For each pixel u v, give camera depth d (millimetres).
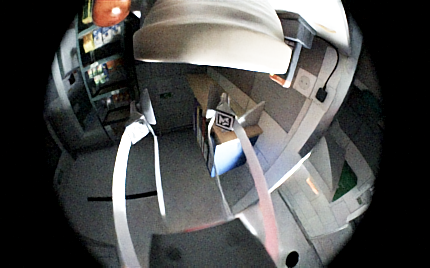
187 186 1457
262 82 532
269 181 581
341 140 484
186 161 1760
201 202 1315
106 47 794
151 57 86
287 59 106
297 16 124
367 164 284
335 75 194
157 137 2039
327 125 257
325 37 141
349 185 407
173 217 1106
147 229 902
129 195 1108
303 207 1001
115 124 1192
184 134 2190
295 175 1181
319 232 641
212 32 67
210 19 64
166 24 65
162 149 1858
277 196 1405
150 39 75
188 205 1260
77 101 1203
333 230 452
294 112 391
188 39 71
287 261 599
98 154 1438
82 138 1180
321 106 266
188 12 67
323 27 104
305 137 353
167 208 1177
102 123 1047
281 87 429
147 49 82
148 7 132
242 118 538
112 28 568
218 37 70
